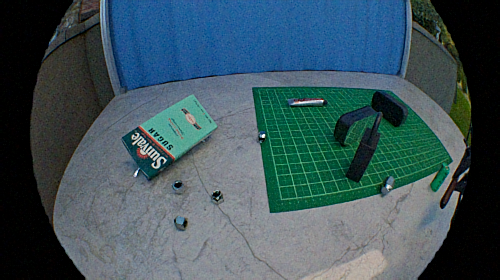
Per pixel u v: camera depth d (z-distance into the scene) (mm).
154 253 205
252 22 629
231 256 213
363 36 707
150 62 653
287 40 698
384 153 353
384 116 465
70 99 547
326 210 265
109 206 258
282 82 667
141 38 584
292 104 506
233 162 357
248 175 331
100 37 618
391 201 257
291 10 624
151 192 295
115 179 311
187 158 366
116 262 173
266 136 392
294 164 345
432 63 959
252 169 342
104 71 733
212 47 674
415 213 220
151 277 171
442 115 506
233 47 689
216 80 698
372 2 598
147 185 307
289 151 373
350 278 167
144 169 286
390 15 627
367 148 257
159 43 624
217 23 614
